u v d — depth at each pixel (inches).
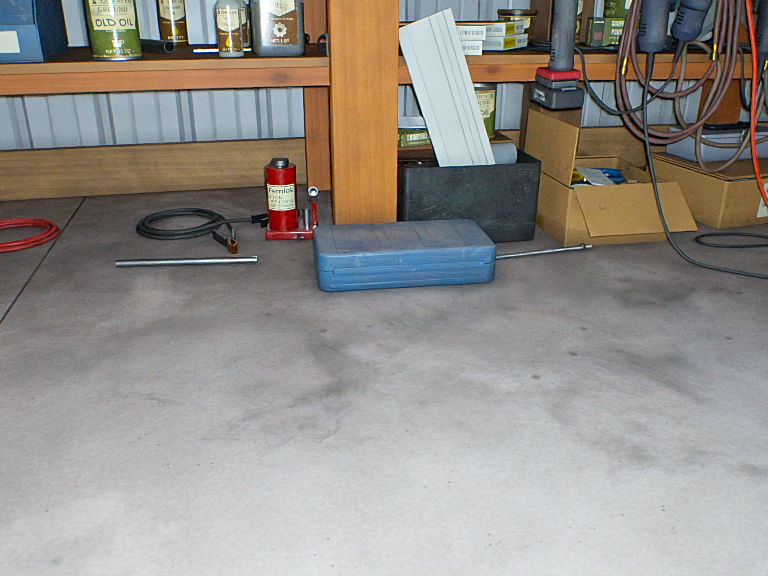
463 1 78.10
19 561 26.48
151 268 55.67
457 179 58.29
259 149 78.32
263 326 45.89
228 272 54.91
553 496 30.23
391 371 40.41
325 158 76.90
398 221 60.40
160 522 28.61
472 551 27.19
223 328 45.58
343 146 55.16
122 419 35.64
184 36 66.05
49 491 30.33
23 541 27.48
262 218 67.12
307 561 26.67
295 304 49.21
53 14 55.74
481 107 64.91
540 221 65.55
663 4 51.03
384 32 52.24
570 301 49.87
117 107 74.45
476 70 56.84
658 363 41.37
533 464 32.33
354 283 51.10
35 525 28.34
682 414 36.24
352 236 53.74
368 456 32.88
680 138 61.98
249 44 68.36
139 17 71.33
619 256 58.68
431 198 58.51
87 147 74.48
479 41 55.86
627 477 31.43
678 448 33.47
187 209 69.15
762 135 73.70
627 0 72.42
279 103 78.17
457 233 54.52
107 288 51.79
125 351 42.54
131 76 51.13
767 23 55.32
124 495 30.15
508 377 39.81
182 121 77.16
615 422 35.56
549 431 34.82
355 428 35.03
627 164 68.46
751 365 41.14
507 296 50.67
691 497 30.13
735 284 52.98
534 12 71.56
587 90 86.03
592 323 46.48
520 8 79.84
